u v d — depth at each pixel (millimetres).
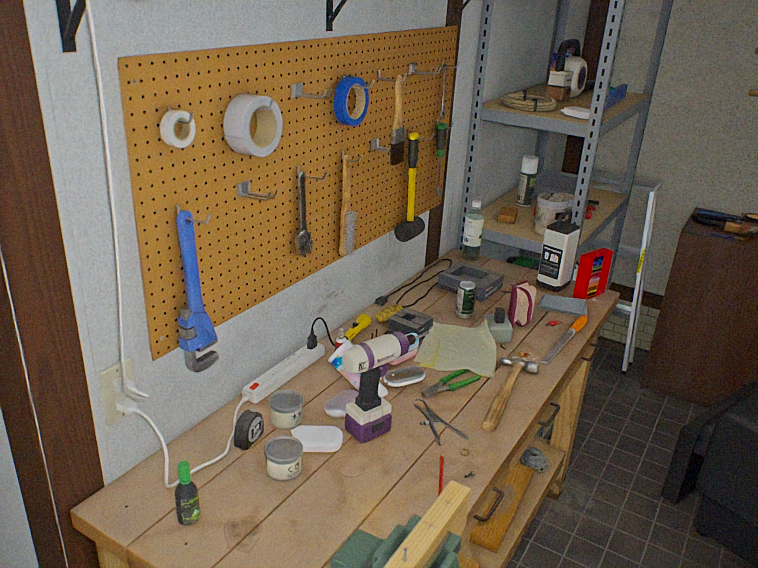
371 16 1636
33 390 1092
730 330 2897
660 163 3210
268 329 1618
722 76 2949
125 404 1246
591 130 2097
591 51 3195
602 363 3424
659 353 3101
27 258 1020
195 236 1289
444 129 2025
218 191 1310
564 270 2135
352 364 1337
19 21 915
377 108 1729
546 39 2748
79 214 1083
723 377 2983
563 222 2142
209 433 1438
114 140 1102
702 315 2938
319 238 1661
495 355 1777
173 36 1147
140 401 1314
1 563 1457
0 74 912
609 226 3447
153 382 1330
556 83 2406
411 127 1914
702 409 3100
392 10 1708
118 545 1163
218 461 1359
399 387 1631
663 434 2915
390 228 1970
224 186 1321
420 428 1490
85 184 1077
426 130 1998
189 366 1323
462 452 1424
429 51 1884
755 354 2876
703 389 3050
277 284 1561
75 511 1219
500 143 2617
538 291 2164
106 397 1227
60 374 1129
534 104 2234
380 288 2069
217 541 1174
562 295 2147
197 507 1200
